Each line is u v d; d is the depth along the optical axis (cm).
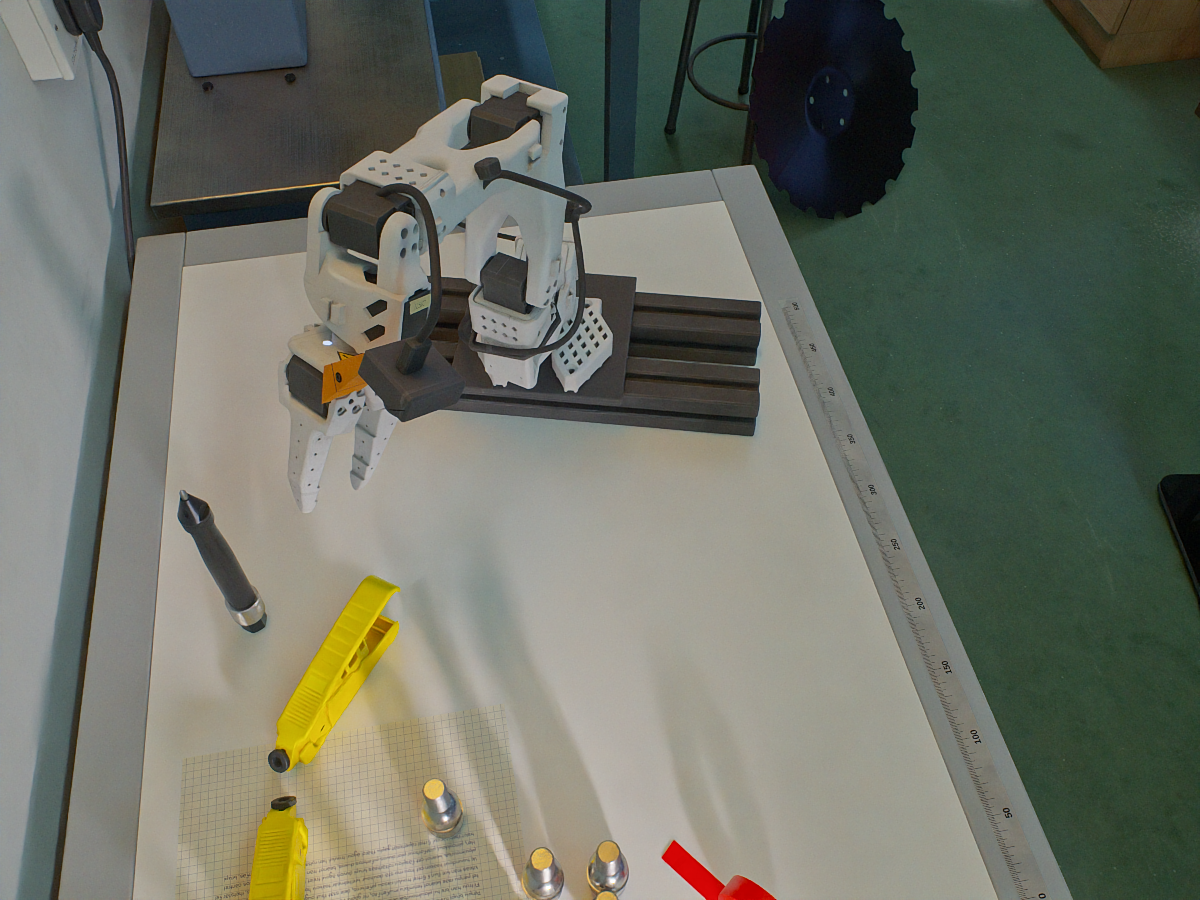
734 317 86.4
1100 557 171.2
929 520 175.6
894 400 191.4
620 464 81.5
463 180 54.6
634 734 68.3
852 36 214.5
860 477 80.6
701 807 65.4
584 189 101.4
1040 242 217.0
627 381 81.3
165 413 84.7
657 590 74.7
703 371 81.9
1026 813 65.2
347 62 117.9
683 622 73.2
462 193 54.4
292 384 54.7
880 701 69.6
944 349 199.0
